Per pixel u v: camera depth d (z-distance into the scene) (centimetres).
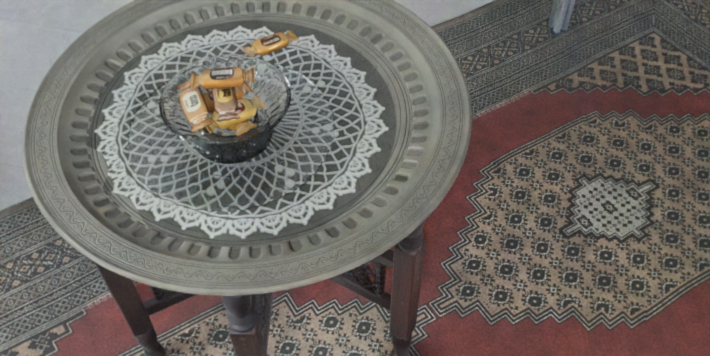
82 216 82.3
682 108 162.4
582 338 127.9
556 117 160.4
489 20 180.3
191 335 127.7
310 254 79.6
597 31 178.2
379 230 81.5
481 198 146.6
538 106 162.4
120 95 96.8
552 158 153.2
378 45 102.8
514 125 158.8
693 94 165.2
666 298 133.0
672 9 183.6
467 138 89.6
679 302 132.5
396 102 96.4
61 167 86.9
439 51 99.7
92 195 85.8
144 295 132.4
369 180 88.3
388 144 91.9
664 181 149.7
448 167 87.1
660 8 183.8
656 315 130.8
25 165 86.3
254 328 89.5
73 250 138.2
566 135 157.2
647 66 170.7
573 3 170.1
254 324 89.5
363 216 84.7
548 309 131.4
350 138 92.5
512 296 132.9
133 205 85.7
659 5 184.5
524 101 163.3
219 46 102.8
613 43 175.5
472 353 126.0
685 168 151.8
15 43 174.7
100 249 79.6
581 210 145.0
